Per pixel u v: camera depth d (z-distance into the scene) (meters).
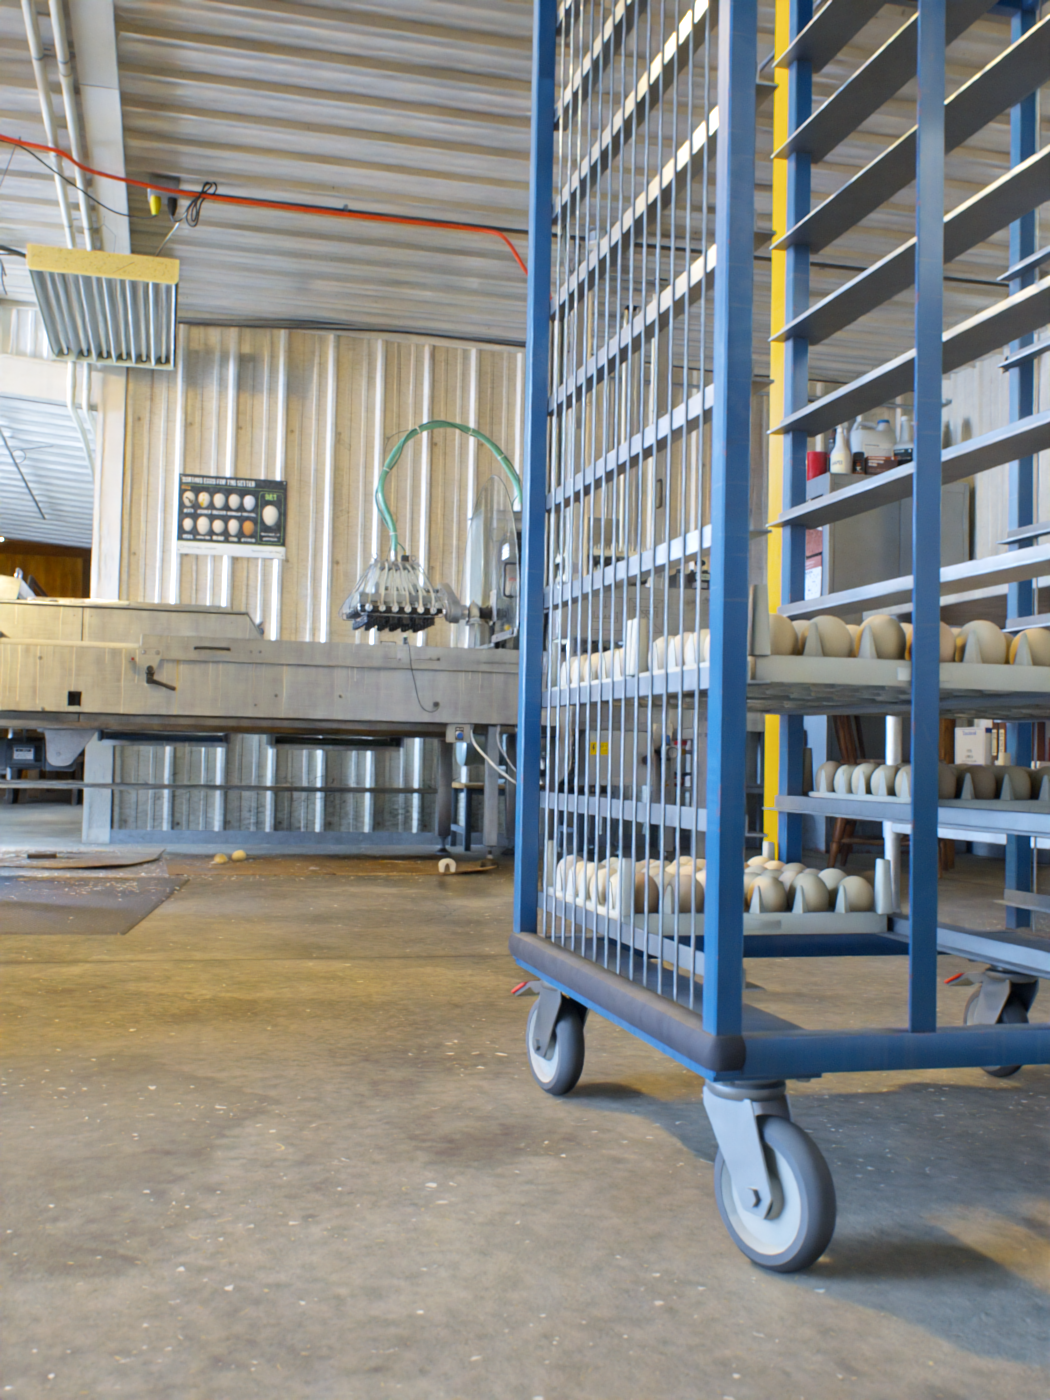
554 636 4.764
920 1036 1.135
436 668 4.787
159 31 3.819
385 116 4.307
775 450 1.864
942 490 6.700
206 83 4.085
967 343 1.412
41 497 8.704
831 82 4.033
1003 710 1.671
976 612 3.529
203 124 4.390
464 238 5.304
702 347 1.221
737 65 1.126
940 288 1.168
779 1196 1.105
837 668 1.138
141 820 6.126
